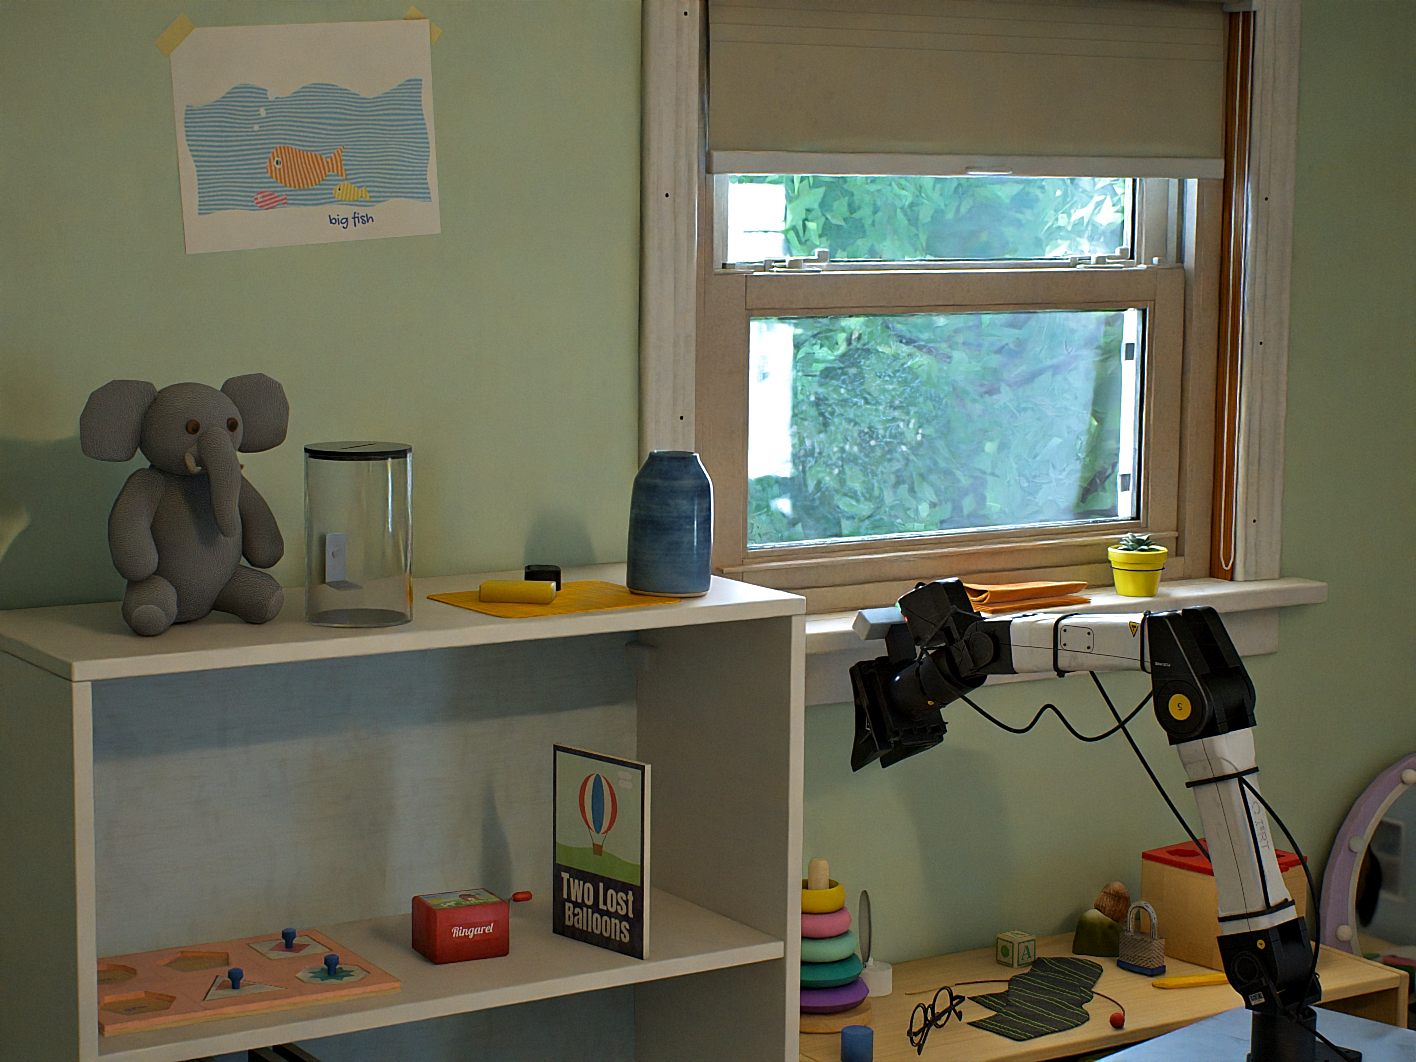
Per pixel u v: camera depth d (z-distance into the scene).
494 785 2.968
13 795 2.539
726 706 2.905
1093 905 3.486
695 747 2.960
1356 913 3.677
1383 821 3.685
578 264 2.980
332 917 2.882
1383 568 3.696
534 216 2.944
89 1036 2.438
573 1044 3.061
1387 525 3.691
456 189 2.891
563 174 2.957
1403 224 3.642
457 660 2.927
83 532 2.716
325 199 2.812
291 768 2.837
